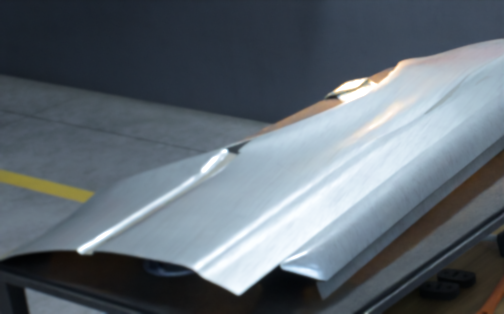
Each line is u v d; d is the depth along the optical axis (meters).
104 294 2.122
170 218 2.111
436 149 2.311
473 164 2.426
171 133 5.227
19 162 5.042
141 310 2.073
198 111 5.458
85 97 5.748
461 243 2.232
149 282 2.151
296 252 1.998
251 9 5.113
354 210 2.112
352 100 2.452
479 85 2.552
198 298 2.084
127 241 2.059
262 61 5.167
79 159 5.026
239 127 5.236
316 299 2.051
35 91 5.883
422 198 2.240
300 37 5.012
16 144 5.238
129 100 5.663
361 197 2.141
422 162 2.269
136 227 2.108
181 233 2.048
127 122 5.392
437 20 4.616
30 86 5.960
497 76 2.605
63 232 2.213
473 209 2.332
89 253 2.073
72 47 5.807
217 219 2.074
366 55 4.853
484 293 2.742
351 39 4.870
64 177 4.858
